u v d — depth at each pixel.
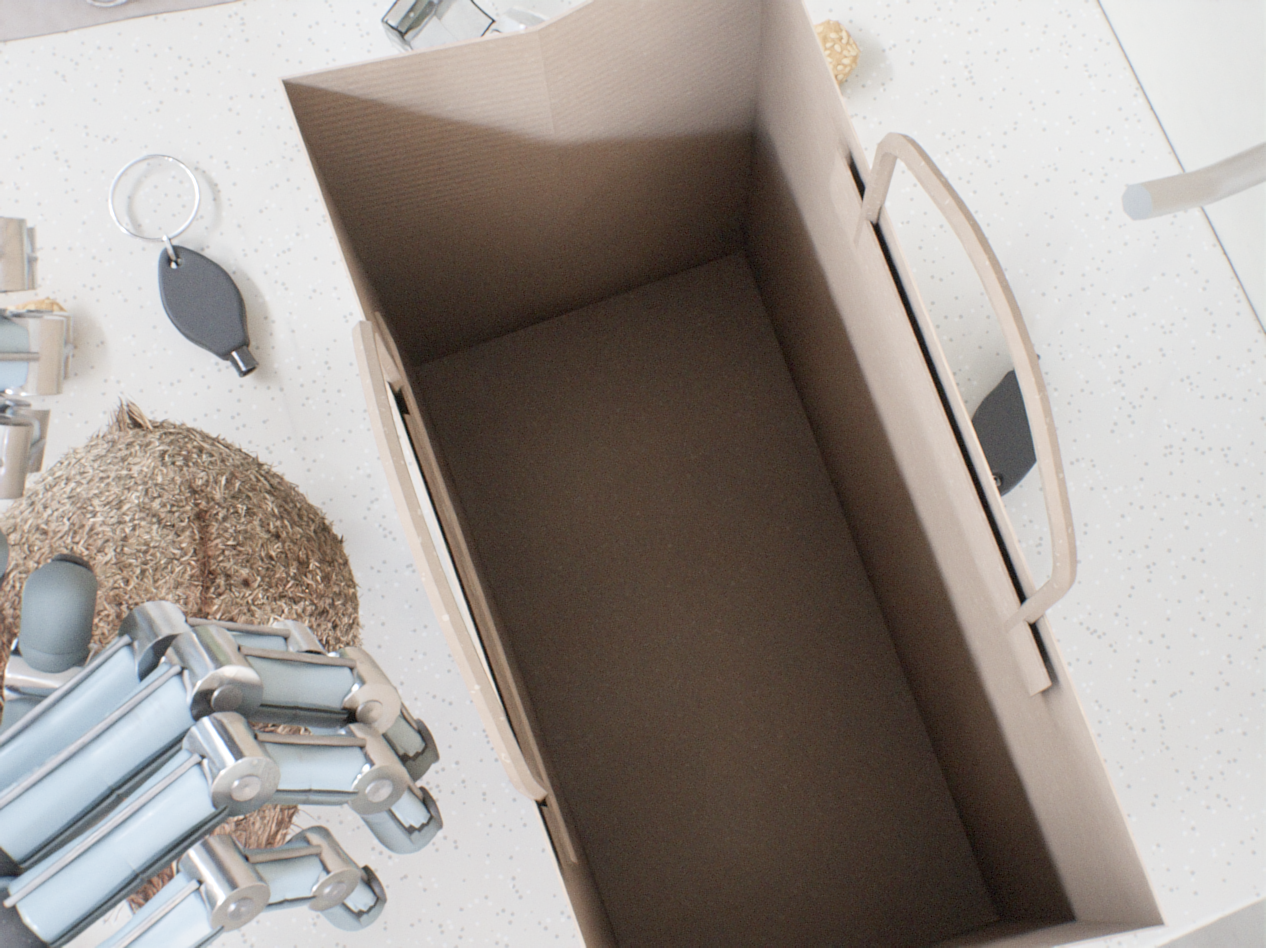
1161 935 0.762
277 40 0.819
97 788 0.569
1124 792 0.770
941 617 0.654
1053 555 0.455
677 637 0.781
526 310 0.776
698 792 0.772
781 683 0.778
